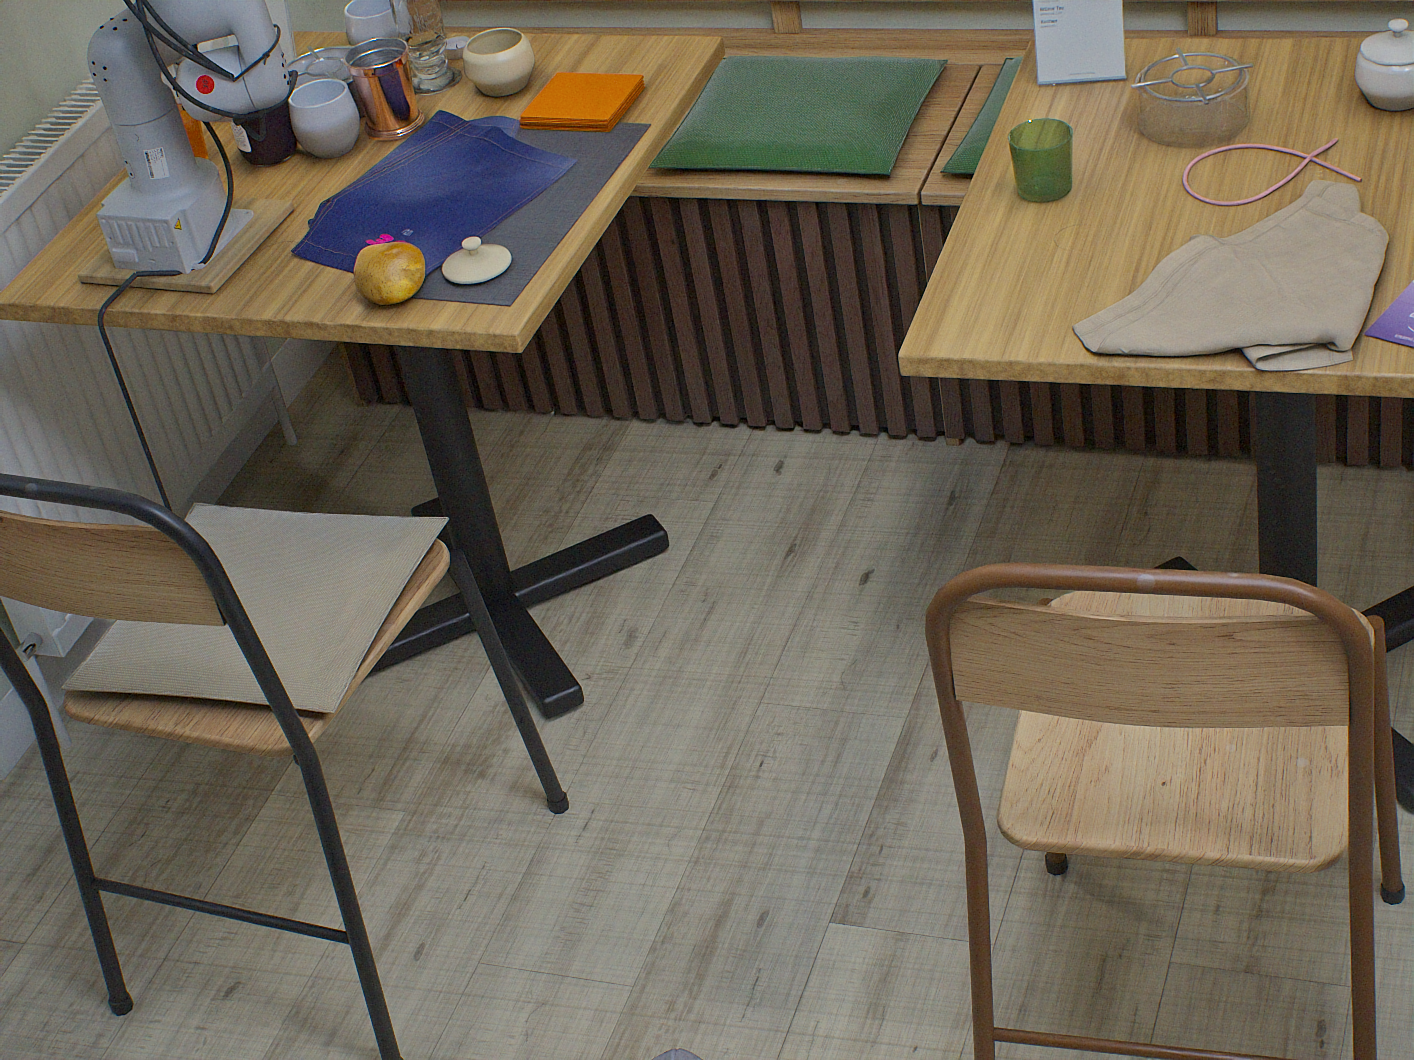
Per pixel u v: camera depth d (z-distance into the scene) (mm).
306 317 2706
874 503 3494
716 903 2909
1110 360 2392
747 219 3431
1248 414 3383
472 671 3333
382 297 2669
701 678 3245
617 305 3607
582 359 3697
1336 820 2241
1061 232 2597
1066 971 2739
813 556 3417
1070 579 1987
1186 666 2017
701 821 3026
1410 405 3289
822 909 2874
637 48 3119
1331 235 2482
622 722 3199
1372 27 3411
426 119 3052
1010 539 3378
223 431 3607
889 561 3381
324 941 2962
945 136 3409
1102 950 2755
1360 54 2681
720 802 3048
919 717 3116
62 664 3414
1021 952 2772
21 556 2421
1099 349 2390
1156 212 2599
